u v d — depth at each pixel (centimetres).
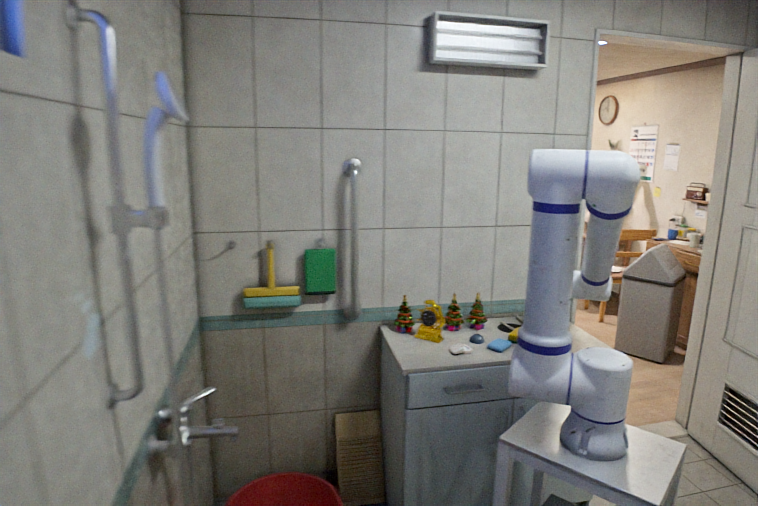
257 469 210.1
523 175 207.5
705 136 387.8
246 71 176.3
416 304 209.5
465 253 209.3
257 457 208.9
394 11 182.7
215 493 208.3
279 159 185.3
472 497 182.8
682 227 416.0
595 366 133.6
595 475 129.2
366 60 184.4
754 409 228.0
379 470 210.3
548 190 129.0
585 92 205.6
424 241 204.3
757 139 211.9
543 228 131.9
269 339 199.1
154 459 114.7
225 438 204.0
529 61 194.6
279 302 191.3
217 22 170.8
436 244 205.7
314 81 182.0
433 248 205.8
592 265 155.2
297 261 194.8
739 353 223.0
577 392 136.1
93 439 82.4
